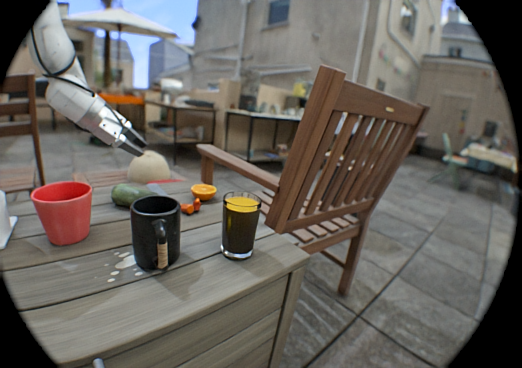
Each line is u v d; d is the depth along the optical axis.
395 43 5.331
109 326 0.271
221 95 2.975
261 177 0.630
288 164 0.549
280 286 0.453
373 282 1.221
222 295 0.353
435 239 1.770
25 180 0.823
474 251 1.619
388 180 0.893
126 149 0.542
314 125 0.478
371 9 4.617
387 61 5.302
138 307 0.308
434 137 6.850
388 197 2.691
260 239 0.518
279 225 0.616
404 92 6.510
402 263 1.415
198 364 0.369
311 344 0.841
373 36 4.698
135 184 0.998
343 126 0.571
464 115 6.106
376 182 0.874
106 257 0.394
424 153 7.138
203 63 10.331
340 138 0.582
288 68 6.640
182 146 4.064
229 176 2.734
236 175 2.805
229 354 0.419
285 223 0.629
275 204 0.601
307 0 5.821
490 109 5.502
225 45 8.897
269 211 0.624
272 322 0.483
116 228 0.486
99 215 0.525
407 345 0.842
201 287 0.363
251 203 0.444
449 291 1.167
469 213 2.468
